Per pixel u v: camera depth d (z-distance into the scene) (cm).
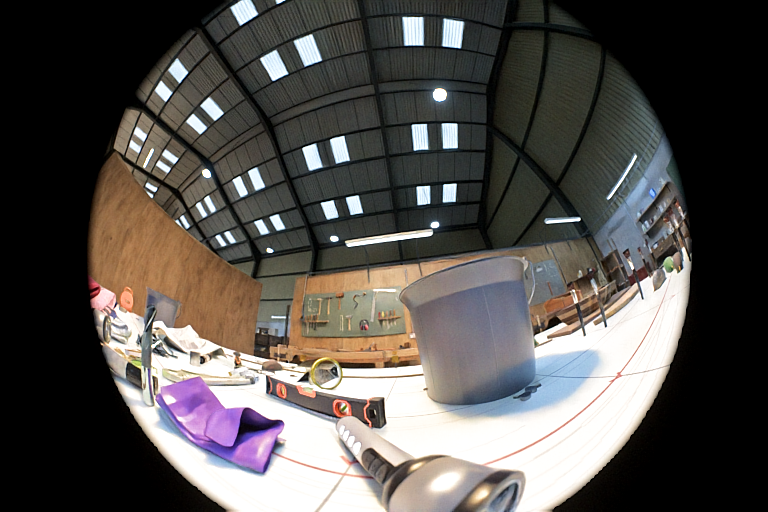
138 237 65.1
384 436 13.1
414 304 32.5
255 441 5.8
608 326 18.1
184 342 30.6
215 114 409.3
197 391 6.7
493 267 24.8
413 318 33.8
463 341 22.9
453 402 20.2
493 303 23.3
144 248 77.7
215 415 5.1
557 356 23.3
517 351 19.7
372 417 16.6
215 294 223.5
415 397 27.7
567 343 28.1
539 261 293.1
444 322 25.8
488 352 20.5
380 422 15.7
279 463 5.3
